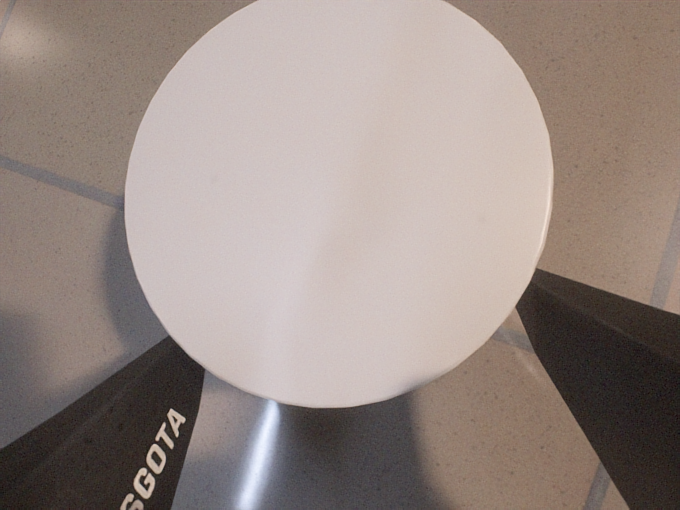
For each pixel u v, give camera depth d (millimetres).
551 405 129
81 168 171
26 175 176
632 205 130
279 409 144
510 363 132
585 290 78
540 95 139
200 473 147
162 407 88
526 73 141
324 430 141
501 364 133
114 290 162
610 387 69
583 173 134
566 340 79
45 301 167
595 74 137
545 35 141
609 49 137
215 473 146
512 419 130
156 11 172
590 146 135
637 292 127
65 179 172
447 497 131
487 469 130
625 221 130
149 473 82
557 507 125
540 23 142
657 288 126
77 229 168
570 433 127
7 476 59
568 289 80
